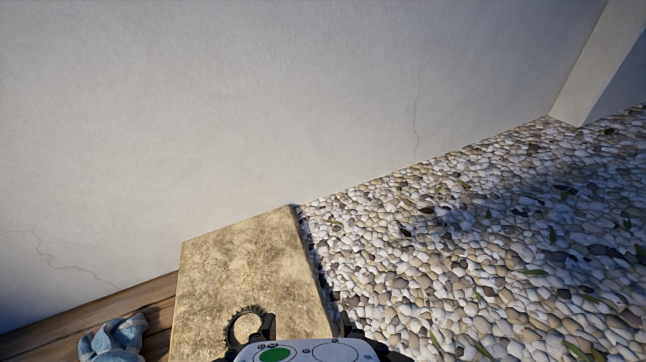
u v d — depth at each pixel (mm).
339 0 396
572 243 466
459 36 497
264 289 483
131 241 578
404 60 494
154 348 537
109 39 344
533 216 520
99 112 395
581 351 355
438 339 395
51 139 399
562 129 679
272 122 494
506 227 508
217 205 586
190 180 522
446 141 684
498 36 524
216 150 497
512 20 510
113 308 627
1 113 360
